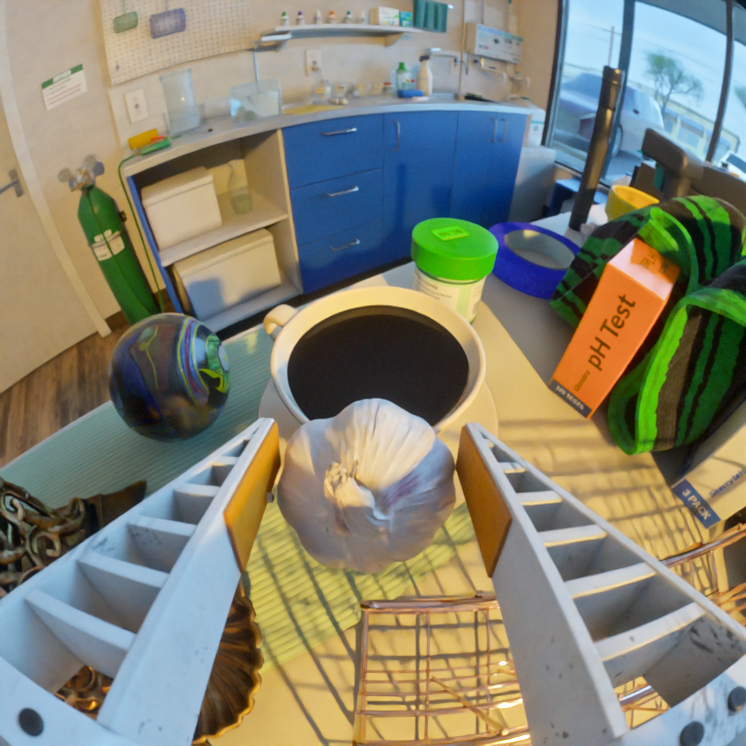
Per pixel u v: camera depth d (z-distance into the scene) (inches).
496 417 7.91
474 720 4.49
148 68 35.45
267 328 7.90
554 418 8.93
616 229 10.04
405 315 7.91
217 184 59.44
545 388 9.59
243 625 5.03
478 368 6.48
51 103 28.66
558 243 13.53
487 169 66.73
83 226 42.64
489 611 6.00
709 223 7.31
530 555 2.00
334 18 41.32
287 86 52.33
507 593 2.24
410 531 3.24
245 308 60.99
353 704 4.88
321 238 57.80
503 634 5.65
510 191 75.77
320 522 3.17
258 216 52.14
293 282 65.12
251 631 4.97
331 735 4.41
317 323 7.75
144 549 2.17
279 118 39.23
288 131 41.23
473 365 6.76
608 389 7.78
